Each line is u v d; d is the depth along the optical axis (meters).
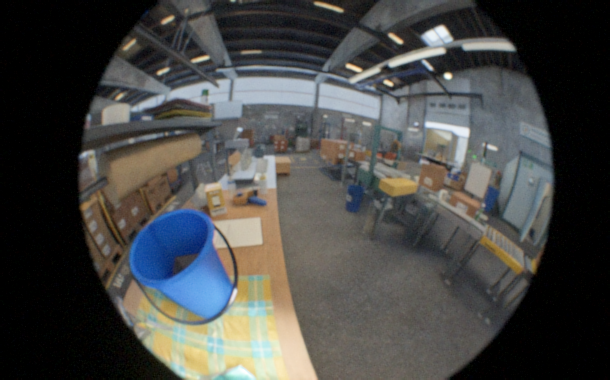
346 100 13.575
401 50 3.711
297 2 2.798
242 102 1.107
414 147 11.063
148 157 0.214
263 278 0.383
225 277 0.264
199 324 0.111
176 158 0.393
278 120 12.364
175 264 0.162
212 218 0.632
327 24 4.566
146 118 0.171
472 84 3.746
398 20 2.036
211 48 3.820
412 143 11.233
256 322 0.223
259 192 1.020
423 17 1.269
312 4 3.004
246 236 0.564
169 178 2.076
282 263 0.463
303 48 7.094
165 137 0.325
